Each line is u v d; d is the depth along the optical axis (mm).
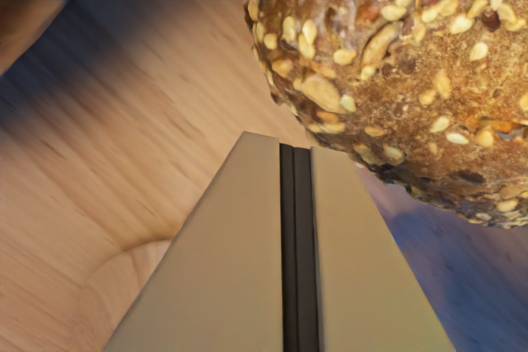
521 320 222
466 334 226
